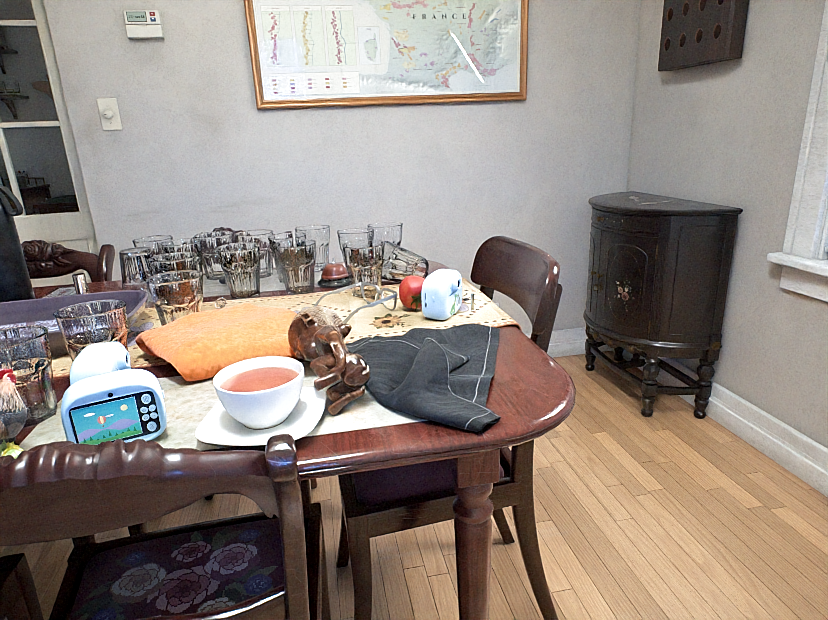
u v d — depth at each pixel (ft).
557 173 8.083
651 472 5.873
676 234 6.198
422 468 3.526
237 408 1.964
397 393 2.178
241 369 2.203
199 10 6.615
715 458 6.068
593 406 7.308
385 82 7.202
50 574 4.830
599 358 7.912
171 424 2.180
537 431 2.072
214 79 6.867
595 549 4.841
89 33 6.475
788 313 5.700
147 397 1.995
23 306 3.432
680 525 5.084
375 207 7.726
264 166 7.285
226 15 6.684
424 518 3.368
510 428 2.051
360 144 7.433
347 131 7.351
